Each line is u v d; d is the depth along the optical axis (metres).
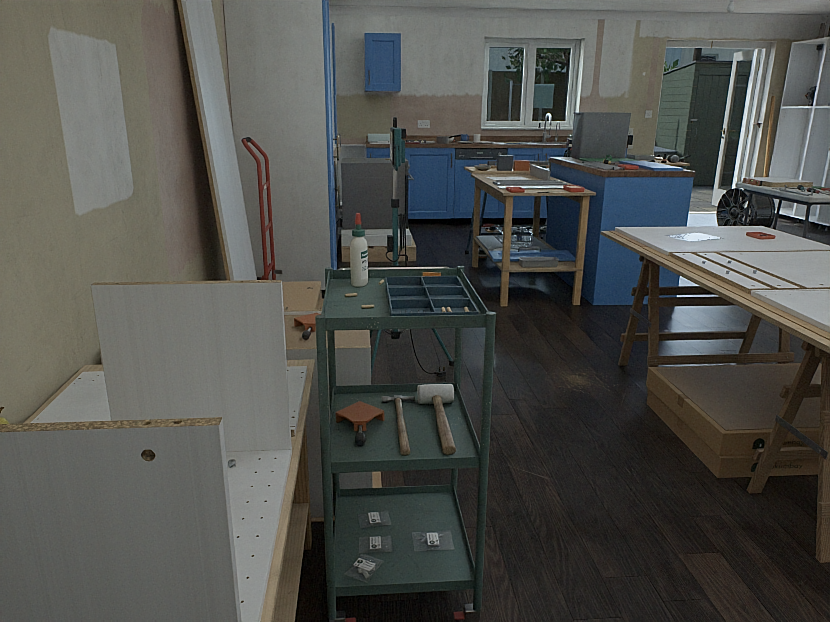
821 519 1.922
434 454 1.553
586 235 4.552
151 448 0.678
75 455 0.673
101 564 0.716
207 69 3.103
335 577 1.644
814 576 1.875
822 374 1.906
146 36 2.458
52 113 1.687
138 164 2.340
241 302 1.233
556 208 5.230
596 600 1.778
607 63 7.633
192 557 0.723
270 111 4.104
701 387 2.704
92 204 1.929
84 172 1.877
